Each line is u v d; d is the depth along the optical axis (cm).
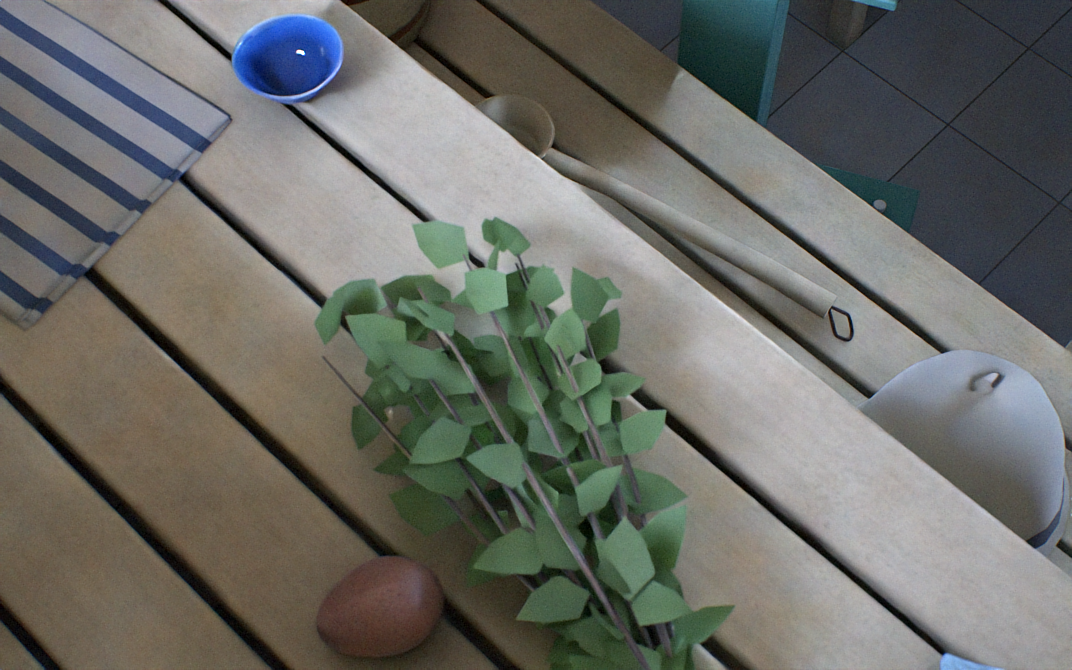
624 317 116.1
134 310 118.1
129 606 106.0
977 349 166.1
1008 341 166.5
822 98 252.7
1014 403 141.9
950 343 166.5
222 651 104.5
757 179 176.3
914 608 105.6
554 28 186.5
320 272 118.1
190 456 111.1
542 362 109.3
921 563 107.0
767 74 186.7
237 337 115.6
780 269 165.0
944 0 261.9
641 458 110.8
